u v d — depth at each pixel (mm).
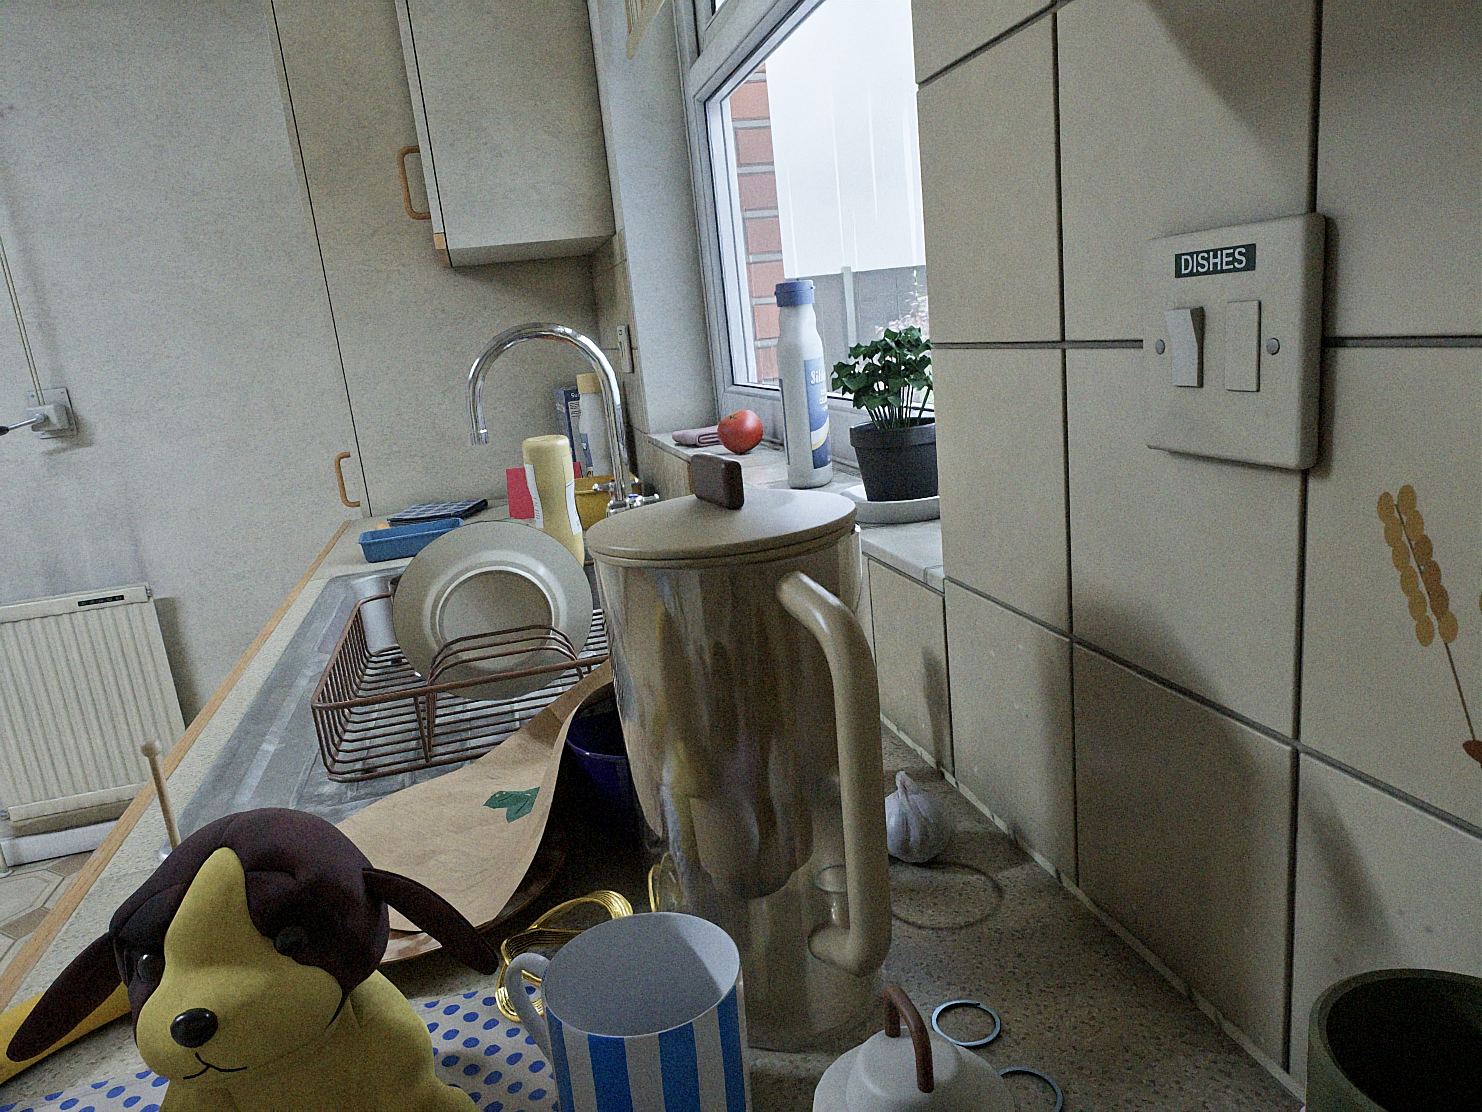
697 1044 377
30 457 2563
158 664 2687
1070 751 545
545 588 906
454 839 679
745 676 441
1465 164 283
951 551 650
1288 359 342
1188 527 422
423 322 2152
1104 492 476
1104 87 429
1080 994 483
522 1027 501
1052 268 488
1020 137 497
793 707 452
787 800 484
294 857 387
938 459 647
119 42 2430
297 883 380
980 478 595
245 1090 394
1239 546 394
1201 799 441
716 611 432
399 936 579
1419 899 338
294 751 909
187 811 788
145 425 2613
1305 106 332
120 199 2497
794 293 1033
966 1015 477
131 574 2678
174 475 2654
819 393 1051
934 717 720
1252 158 357
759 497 479
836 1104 333
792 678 448
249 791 828
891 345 829
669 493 1673
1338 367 336
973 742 663
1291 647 376
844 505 465
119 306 2544
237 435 2672
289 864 385
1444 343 301
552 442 1034
